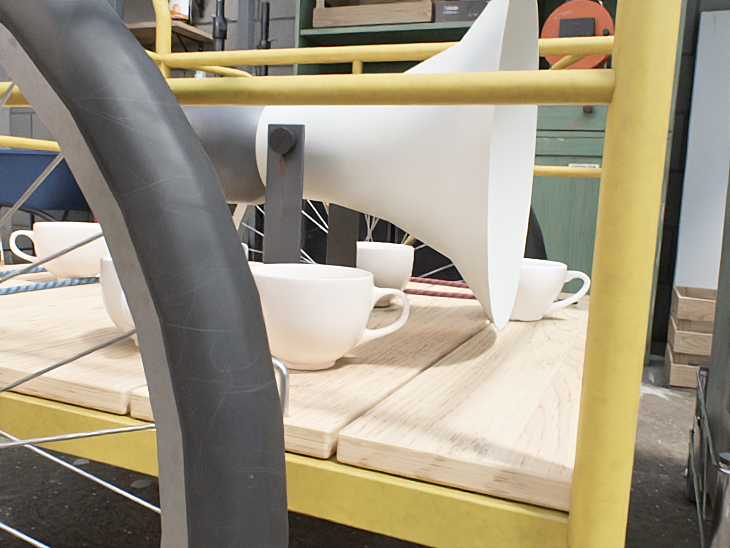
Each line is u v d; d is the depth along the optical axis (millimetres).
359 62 1089
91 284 837
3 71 3684
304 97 338
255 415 280
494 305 608
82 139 295
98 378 436
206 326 274
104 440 420
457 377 485
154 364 294
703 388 1130
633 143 275
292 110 595
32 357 479
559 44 962
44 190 2794
